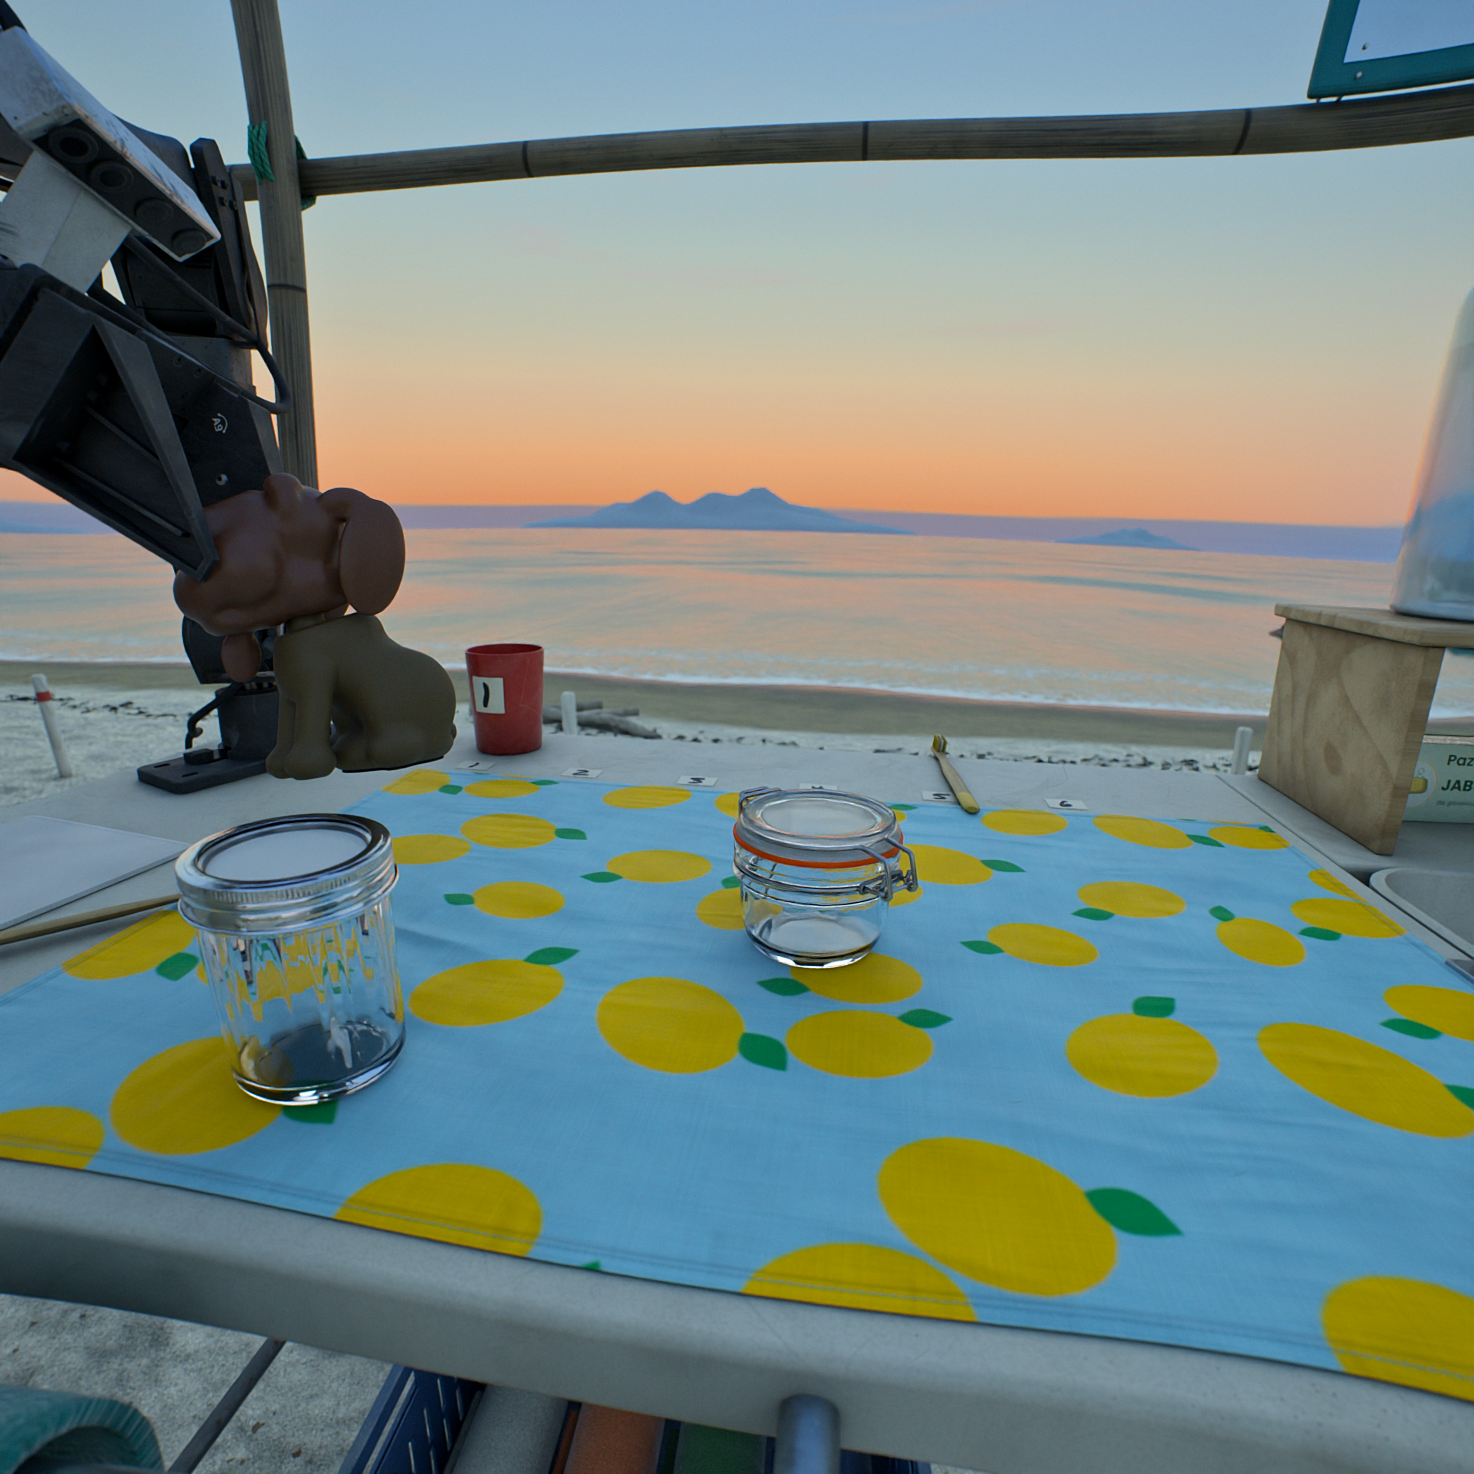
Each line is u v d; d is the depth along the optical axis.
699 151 0.688
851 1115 0.278
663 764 0.702
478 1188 0.238
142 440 0.292
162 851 0.472
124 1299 0.222
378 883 0.268
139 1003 0.321
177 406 0.354
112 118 0.301
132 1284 0.220
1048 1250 0.219
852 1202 0.238
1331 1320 0.198
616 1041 0.317
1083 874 0.486
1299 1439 0.174
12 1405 0.180
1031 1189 0.243
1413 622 0.513
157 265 0.434
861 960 0.385
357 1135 0.257
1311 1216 0.229
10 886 0.417
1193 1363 0.187
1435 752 0.573
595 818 0.565
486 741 0.713
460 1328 0.203
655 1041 0.318
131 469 0.294
